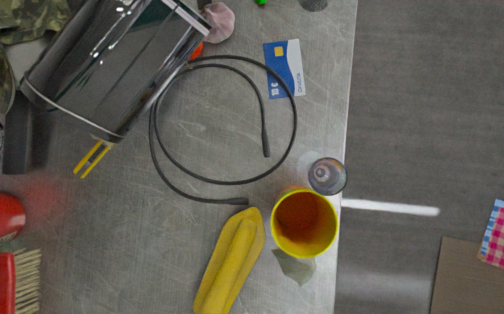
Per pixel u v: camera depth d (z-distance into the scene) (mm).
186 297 662
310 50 678
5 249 662
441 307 1538
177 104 675
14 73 600
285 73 675
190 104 675
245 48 678
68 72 511
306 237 615
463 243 1547
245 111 674
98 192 669
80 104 529
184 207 668
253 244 630
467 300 1539
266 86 676
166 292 663
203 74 677
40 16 601
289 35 679
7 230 618
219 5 647
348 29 679
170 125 673
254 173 670
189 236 666
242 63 677
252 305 661
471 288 1540
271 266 664
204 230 666
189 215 667
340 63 677
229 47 679
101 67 521
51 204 669
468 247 1547
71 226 667
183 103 675
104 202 669
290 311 661
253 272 663
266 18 680
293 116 673
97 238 666
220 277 581
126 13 508
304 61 677
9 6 612
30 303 663
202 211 668
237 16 681
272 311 661
